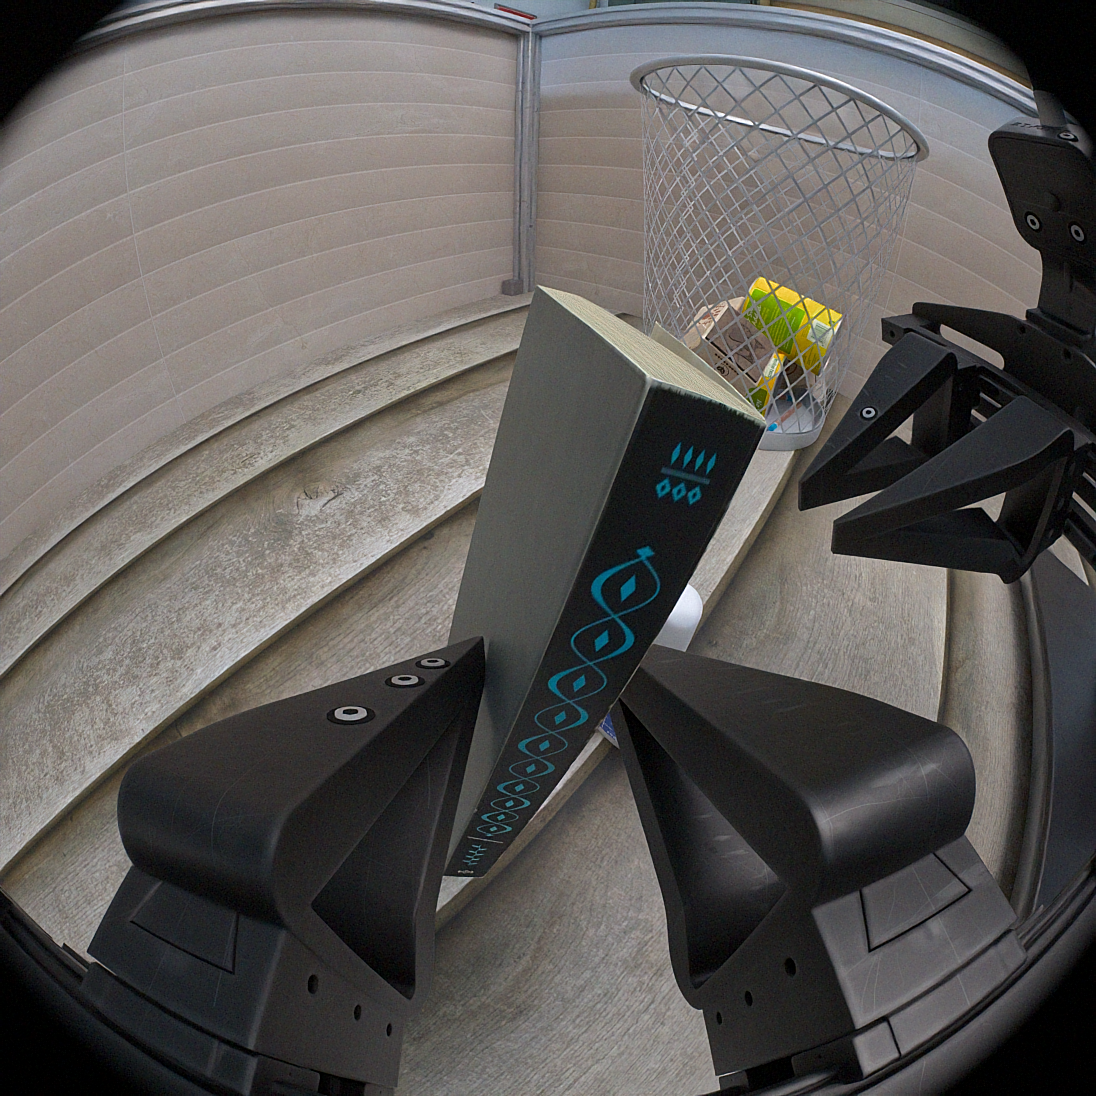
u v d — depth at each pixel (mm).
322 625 251
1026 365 83
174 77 165
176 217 294
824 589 280
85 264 233
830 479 113
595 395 53
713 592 278
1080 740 117
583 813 183
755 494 352
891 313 420
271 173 350
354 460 371
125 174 208
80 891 97
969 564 86
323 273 493
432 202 550
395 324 633
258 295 439
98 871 113
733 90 353
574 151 558
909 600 271
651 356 53
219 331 422
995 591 275
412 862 55
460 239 630
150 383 378
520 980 125
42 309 213
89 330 278
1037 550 77
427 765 71
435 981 122
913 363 101
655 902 151
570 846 172
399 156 460
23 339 207
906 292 388
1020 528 82
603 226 623
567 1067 92
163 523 311
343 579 277
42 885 84
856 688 223
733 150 420
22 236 143
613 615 55
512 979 125
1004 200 205
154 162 227
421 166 495
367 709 51
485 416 424
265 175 346
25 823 106
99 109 123
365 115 380
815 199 397
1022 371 86
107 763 162
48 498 308
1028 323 74
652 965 129
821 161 355
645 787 66
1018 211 57
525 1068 92
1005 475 67
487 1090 82
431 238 590
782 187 416
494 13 340
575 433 59
